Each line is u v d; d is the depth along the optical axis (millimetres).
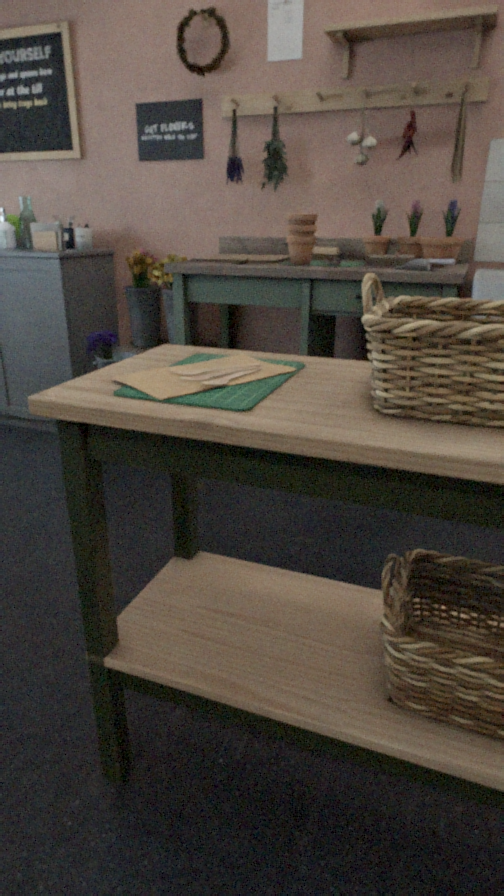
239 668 990
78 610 1641
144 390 848
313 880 973
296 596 1180
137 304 2755
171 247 2831
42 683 1383
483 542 1996
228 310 2768
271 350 2828
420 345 703
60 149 2849
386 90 2252
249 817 1075
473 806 1097
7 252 2663
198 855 1011
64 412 826
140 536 2025
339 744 896
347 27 2109
